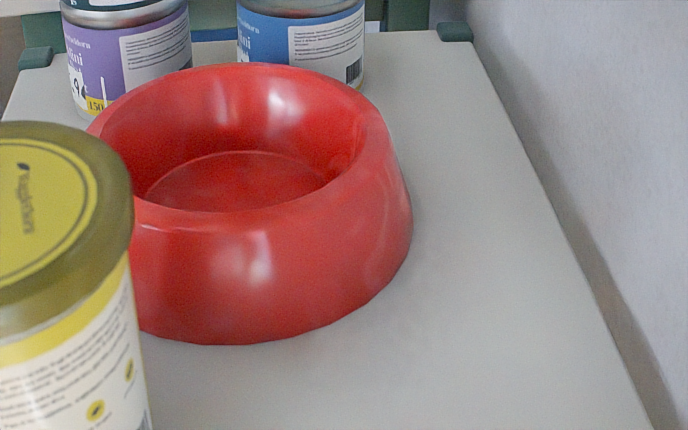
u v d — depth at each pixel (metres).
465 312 0.348
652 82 0.324
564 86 0.424
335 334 0.338
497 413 0.307
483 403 0.311
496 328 0.341
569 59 0.414
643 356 0.348
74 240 0.209
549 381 0.319
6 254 0.204
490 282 0.362
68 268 0.199
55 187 0.226
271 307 0.329
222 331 0.329
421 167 0.426
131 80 0.438
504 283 0.361
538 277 0.364
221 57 0.514
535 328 0.340
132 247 0.326
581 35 0.395
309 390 0.316
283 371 0.323
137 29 0.424
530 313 0.347
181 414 0.306
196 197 0.394
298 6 0.437
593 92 0.387
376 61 0.510
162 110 0.399
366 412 0.308
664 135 0.318
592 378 0.319
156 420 0.303
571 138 0.420
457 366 0.325
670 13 0.303
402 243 0.367
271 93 0.410
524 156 0.434
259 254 0.321
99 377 0.226
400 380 0.320
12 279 0.197
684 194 0.305
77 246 0.208
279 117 0.413
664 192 0.321
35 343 0.203
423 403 0.311
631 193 0.353
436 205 0.402
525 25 0.478
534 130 0.478
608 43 0.364
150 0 0.418
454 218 0.395
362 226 0.341
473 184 0.415
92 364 0.221
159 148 0.402
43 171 0.232
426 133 0.449
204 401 0.311
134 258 0.327
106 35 0.422
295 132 0.412
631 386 0.316
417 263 0.371
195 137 0.413
